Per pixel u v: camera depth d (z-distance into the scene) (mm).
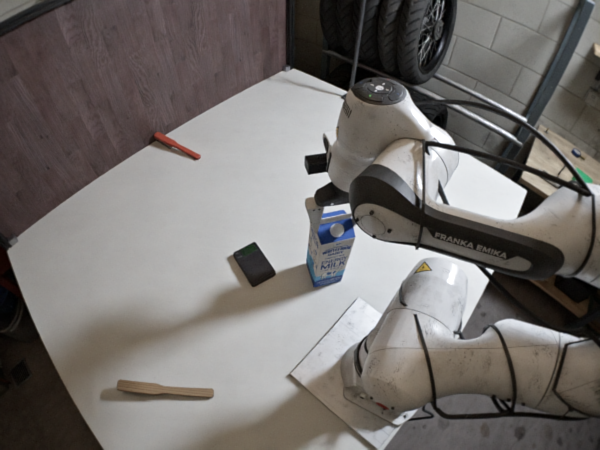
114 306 822
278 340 770
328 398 671
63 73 811
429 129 367
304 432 636
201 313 814
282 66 1556
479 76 1523
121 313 810
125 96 1030
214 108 1375
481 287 835
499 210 1005
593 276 251
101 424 630
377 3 1159
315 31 2125
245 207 1028
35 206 973
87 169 1074
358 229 969
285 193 1061
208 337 775
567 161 261
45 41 710
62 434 1191
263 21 1283
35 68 733
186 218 1005
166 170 1141
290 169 1129
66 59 793
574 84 1144
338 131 426
